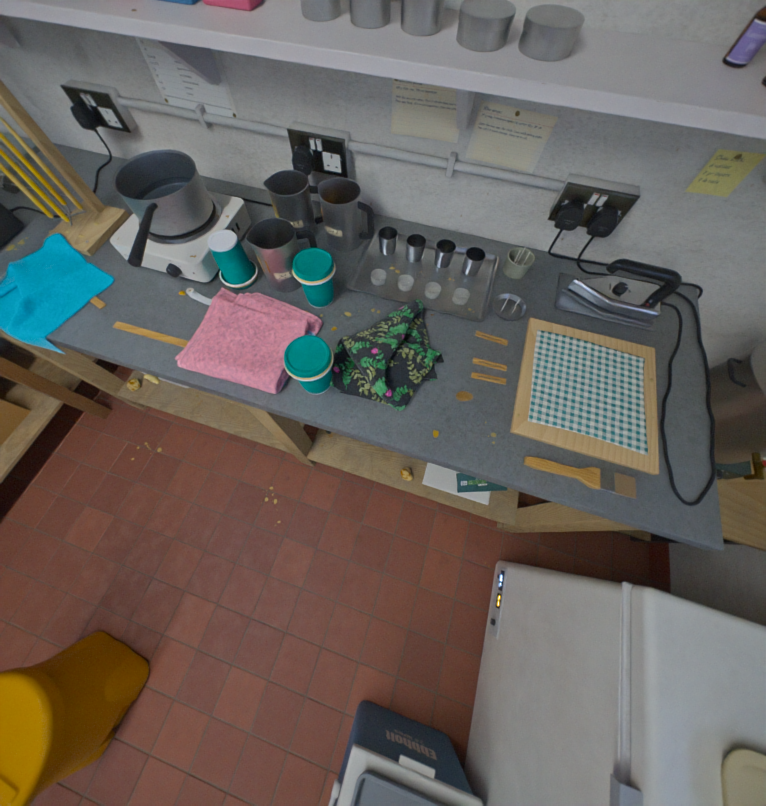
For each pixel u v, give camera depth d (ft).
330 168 2.636
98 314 2.534
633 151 2.053
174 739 3.704
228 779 3.570
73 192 3.136
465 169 2.382
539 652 2.794
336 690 3.884
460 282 2.651
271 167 2.943
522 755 2.609
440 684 3.907
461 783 2.924
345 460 4.367
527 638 3.041
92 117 2.859
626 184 2.208
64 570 4.406
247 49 1.670
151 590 4.311
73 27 2.428
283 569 4.411
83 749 3.163
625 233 2.498
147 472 4.952
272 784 3.554
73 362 4.057
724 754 1.617
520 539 4.567
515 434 2.131
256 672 3.955
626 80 1.445
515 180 2.342
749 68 1.490
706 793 1.560
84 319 2.514
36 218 2.985
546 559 4.462
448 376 2.309
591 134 2.044
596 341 2.384
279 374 2.168
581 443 2.066
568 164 2.221
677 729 1.655
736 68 1.490
